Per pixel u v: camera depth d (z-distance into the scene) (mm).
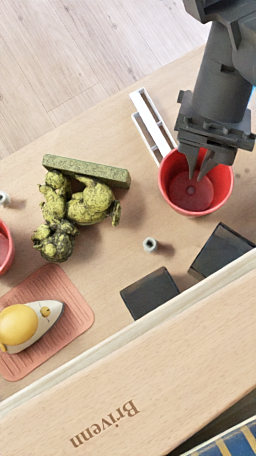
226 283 448
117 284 971
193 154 617
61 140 1010
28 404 400
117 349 407
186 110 624
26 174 1003
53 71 1964
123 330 446
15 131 1936
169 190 983
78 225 987
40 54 1975
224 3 562
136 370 401
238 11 543
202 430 432
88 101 1944
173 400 397
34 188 999
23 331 877
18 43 1983
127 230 984
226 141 610
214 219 982
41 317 924
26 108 1947
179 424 395
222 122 618
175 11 1985
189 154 618
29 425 397
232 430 403
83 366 442
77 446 394
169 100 1016
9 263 912
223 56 586
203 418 395
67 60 1969
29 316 883
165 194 896
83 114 1016
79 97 1947
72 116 1938
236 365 400
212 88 604
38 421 398
